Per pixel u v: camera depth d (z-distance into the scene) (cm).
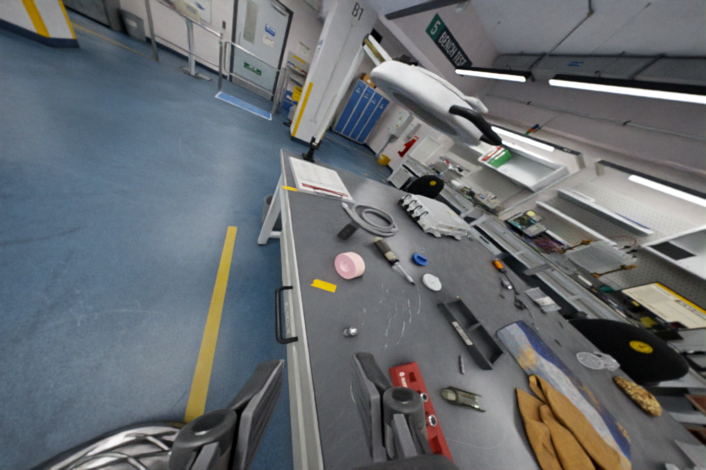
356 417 22.4
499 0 220.1
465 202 277.9
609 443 38.3
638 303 178.7
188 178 143.1
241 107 342.3
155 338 71.2
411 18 244.9
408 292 45.1
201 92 302.4
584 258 181.4
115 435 43.8
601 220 220.1
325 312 30.8
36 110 124.4
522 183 265.0
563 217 230.5
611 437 39.9
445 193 308.3
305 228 45.0
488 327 49.8
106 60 228.7
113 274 79.5
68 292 69.6
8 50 157.0
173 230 106.5
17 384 52.0
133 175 121.8
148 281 83.4
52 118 125.7
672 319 164.8
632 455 39.2
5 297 62.1
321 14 371.0
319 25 417.1
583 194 234.8
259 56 436.3
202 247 107.0
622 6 161.2
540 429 31.0
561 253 200.6
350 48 248.2
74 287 71.3
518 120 299.7
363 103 546.5
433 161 440.3
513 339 50.6
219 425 5.5
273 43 423.6
